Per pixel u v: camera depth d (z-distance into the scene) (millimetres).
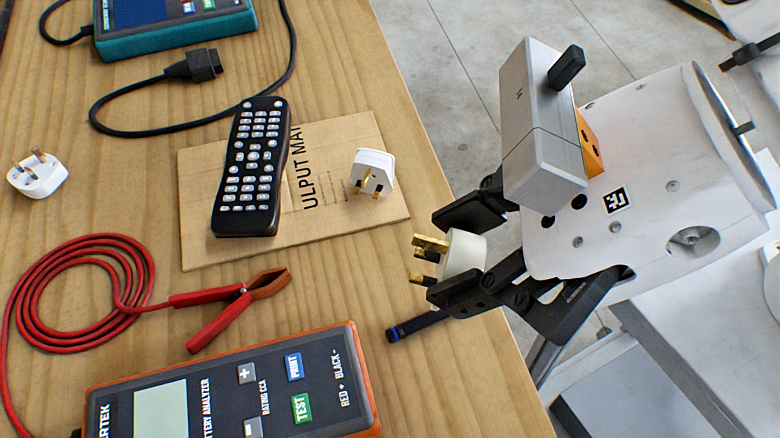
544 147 209
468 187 1728
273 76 703
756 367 580
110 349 488
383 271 529
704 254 228
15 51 745
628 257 233
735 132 234
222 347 487
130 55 724
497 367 471
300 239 548
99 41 701
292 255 542
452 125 1892
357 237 553
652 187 225
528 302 262
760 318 613
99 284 527
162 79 695
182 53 735
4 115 670
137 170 613
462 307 301
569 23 2223
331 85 691
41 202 588
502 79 265
